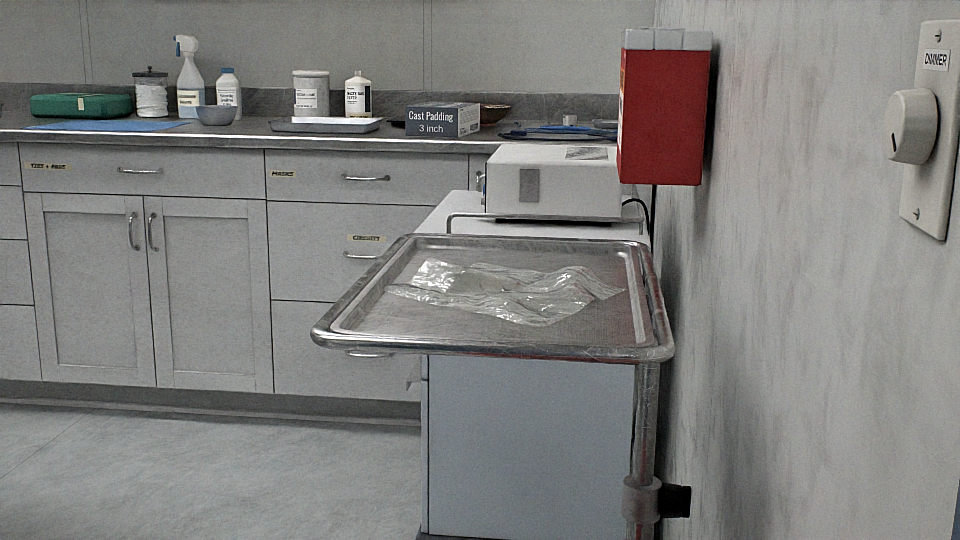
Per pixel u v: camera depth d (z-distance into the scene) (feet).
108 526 7.934
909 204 1.827
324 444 9.558
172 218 9.541
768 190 3.354
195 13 10.988
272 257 9.489
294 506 8.306
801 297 2.779
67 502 8.327
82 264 9.769
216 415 10.243
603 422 6.478
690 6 6.376
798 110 2.919
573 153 6.910
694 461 5.177
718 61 4.835
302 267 9.478
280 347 9.706
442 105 9.305
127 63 11.217
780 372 3.032
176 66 11.158
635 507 3.854
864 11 2.244
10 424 9.947
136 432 9.787
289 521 8.051
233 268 9.592
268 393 10.180
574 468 6.581
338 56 10.916
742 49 4.068
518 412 6.531
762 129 3.519
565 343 3.002
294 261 9.473
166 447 9.445
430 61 10.811
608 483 6.578
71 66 11.303
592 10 10.482
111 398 10.407
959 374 1.596
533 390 6.482
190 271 9.652
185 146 9.241
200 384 9.906
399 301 3.634
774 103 3.307
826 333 2.478
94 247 9.710
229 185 9.365
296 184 9.286
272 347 9.739
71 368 10.033
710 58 4.897
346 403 10.104
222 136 9.145
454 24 10.686
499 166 6.524
